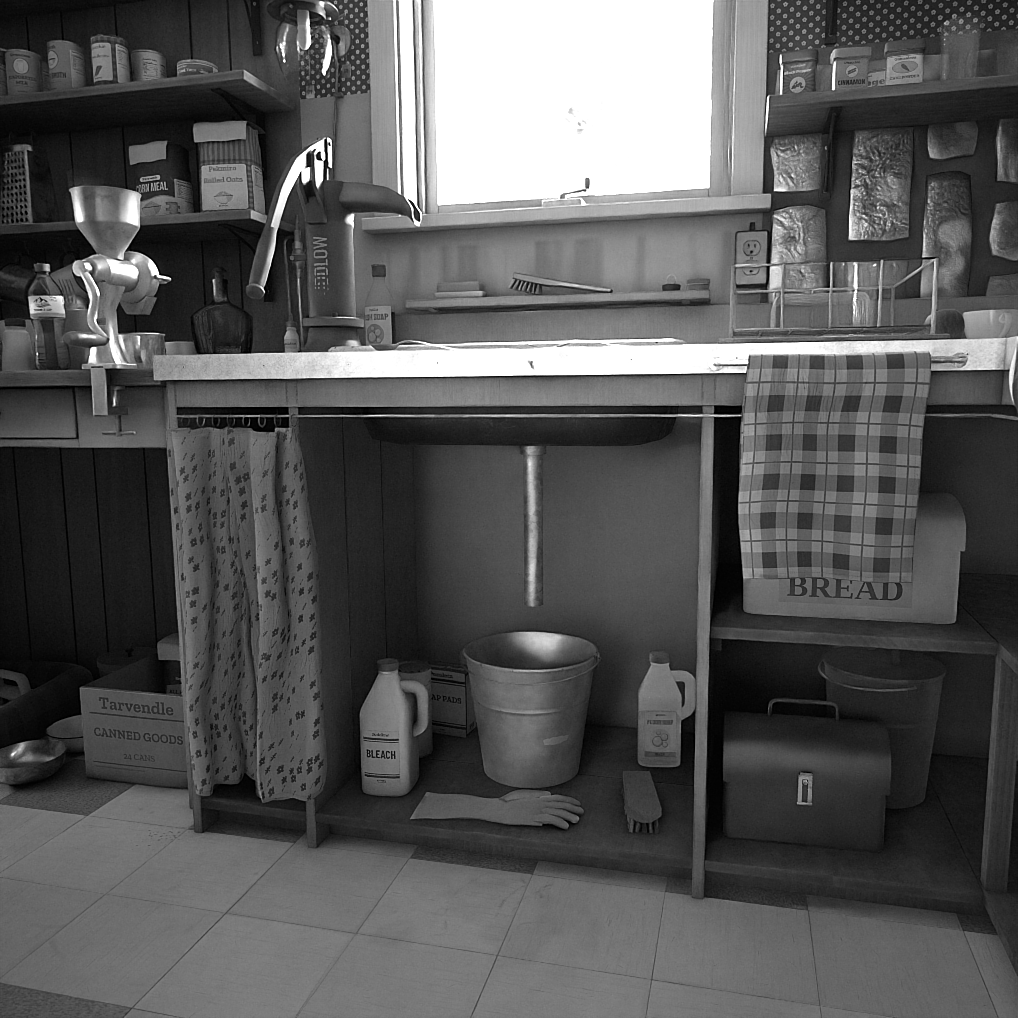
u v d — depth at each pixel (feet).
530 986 4.086
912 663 5.323
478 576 6.843
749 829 4.915
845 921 4.561
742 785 4.890
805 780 4.789
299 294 6.741
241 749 5.342
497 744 5.604
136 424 5.587
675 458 6.345
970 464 5.868
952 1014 3.878
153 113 6.716
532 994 4.032
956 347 4.011
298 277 6.723
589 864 5.097
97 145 7.158
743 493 4.147
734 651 6.428
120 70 6.378
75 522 7.709
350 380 4.855
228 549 5.027
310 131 6.693
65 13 7.069
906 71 5.126
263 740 5.025
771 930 4.491
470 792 5.553
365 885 4.932
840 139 5.786
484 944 4.398
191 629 5.026
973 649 4.298
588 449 6.494
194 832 5.543
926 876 4.556
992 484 5.851
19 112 6.662
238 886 4.932
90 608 7.793
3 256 7.524
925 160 5.679
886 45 5.146
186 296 7.143
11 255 7.502
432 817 5.208
